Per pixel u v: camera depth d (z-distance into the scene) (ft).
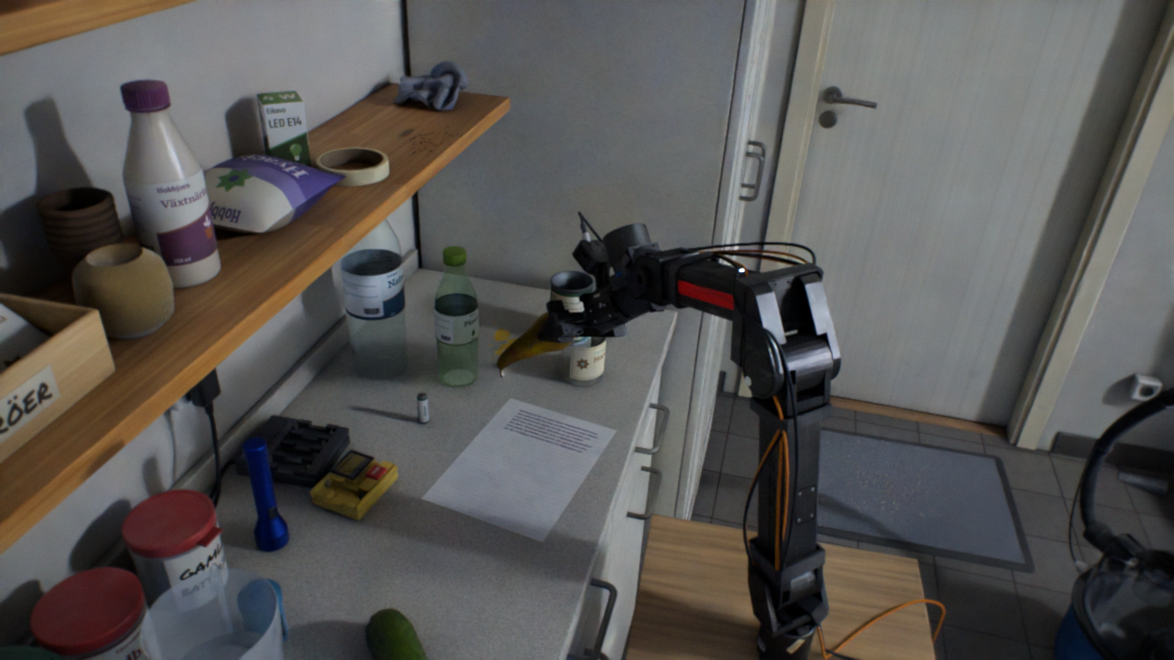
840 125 8.133
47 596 2.715
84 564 3.115
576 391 4.446
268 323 4.024
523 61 4.738
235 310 2.647
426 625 3.147
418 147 3.948
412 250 5.444
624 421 4.248
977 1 7.334
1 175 2.510
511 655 3.054
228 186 2.970
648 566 3.696
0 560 2.745
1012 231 8.223
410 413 4.222
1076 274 8.013
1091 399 8.592
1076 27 7.246
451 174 5.202
